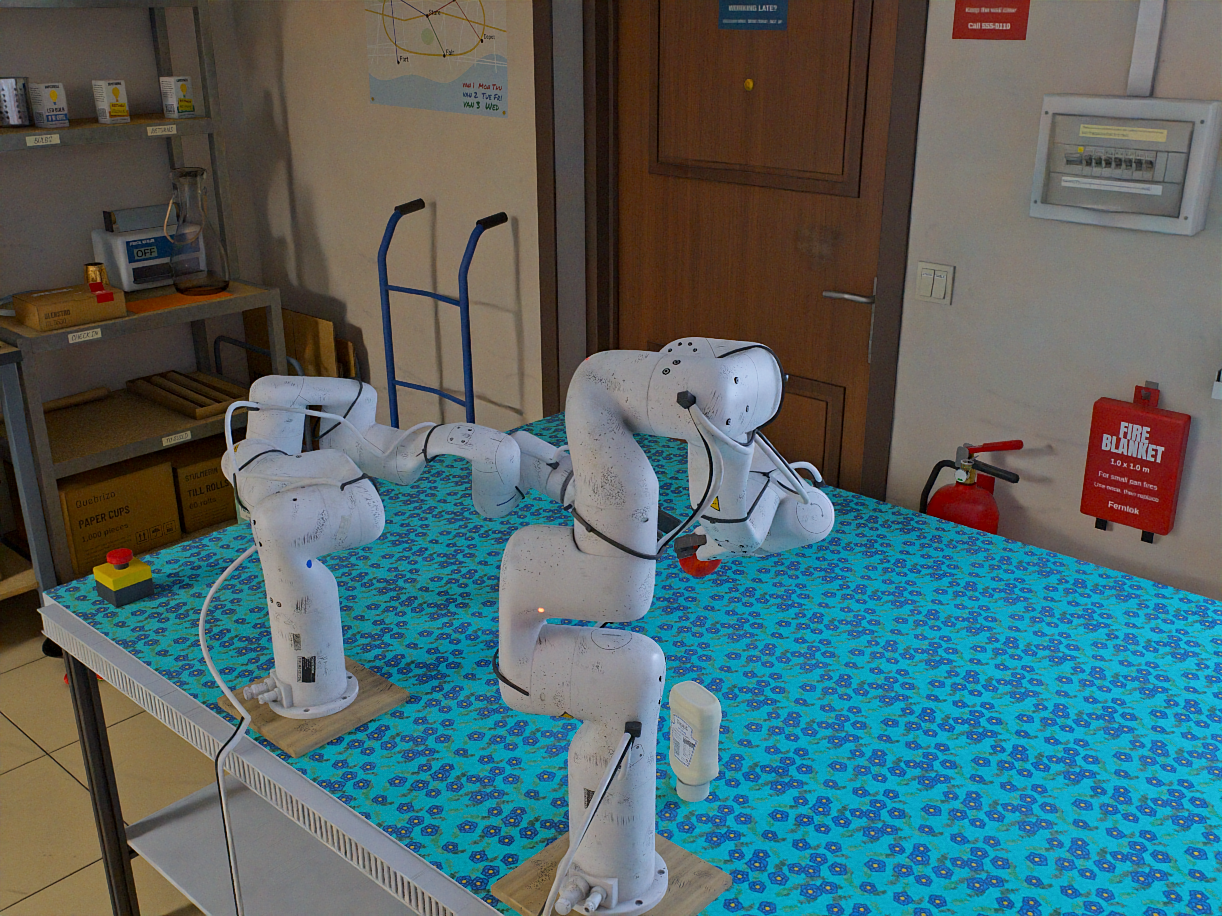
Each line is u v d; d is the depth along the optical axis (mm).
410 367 3780
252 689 1650
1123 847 1410
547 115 3070
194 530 3740
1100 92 2156
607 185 3233
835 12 2670
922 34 2338
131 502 3529
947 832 1436
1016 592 2017
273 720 1638
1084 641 1863
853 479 2986
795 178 2854
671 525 1830
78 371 3810
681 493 2424
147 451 3474
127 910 2265
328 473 1676
